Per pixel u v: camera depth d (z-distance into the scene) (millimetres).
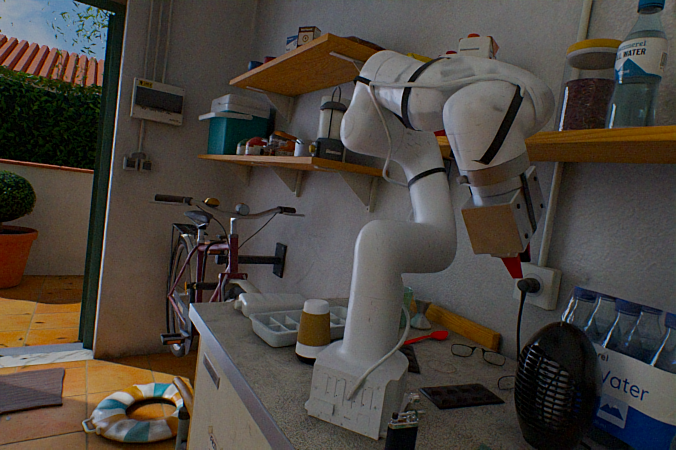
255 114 2156
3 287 3402
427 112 507
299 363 731
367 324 578
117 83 2478
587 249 824
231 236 1604
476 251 482
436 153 686
